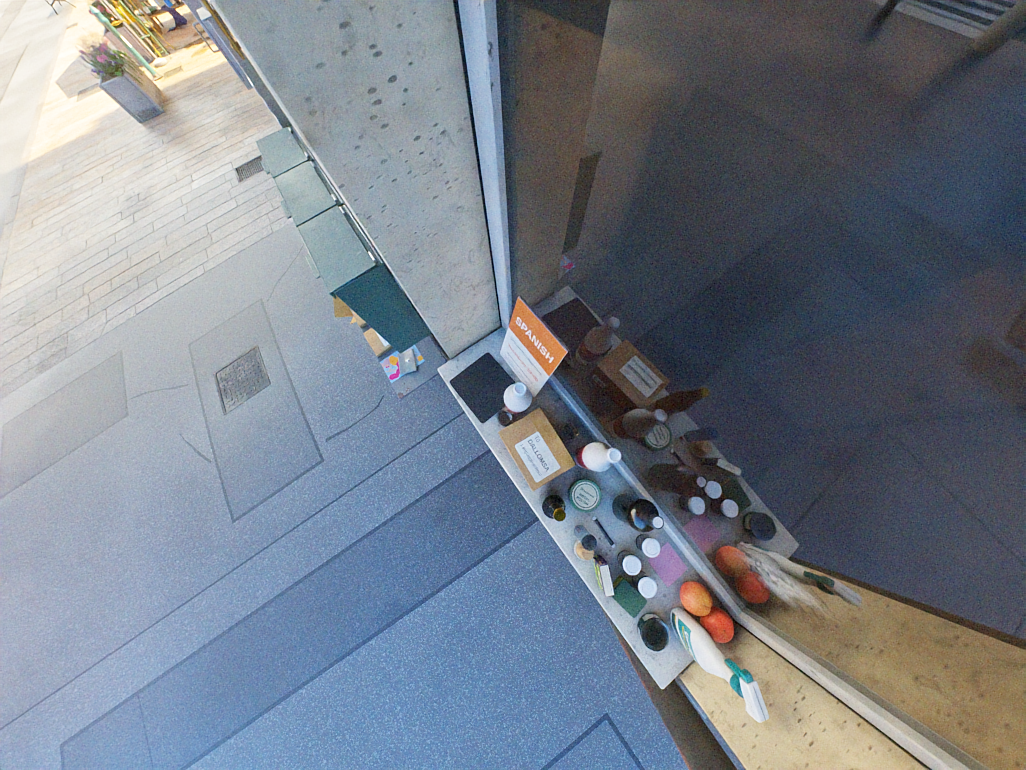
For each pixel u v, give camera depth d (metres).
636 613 0.662
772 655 0.541
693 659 0.642
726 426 1.613
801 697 0.449
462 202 0.474
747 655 0.575
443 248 0.539
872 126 0.135
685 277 1.258
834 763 0.357
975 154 0.112
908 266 0.613
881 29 0.114
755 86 0.161
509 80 0.298
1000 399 0.797
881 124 0.132
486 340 0.981
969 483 0.721
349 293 0.537
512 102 0.323
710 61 0.172
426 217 0.456
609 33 0.211
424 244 0.502
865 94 0.130
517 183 0.442
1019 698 0.396
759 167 0.766
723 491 1.490
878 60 0.120
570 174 0.944
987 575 0.546
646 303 1.606
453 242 0.542
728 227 0.955
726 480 1.509
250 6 0.184
